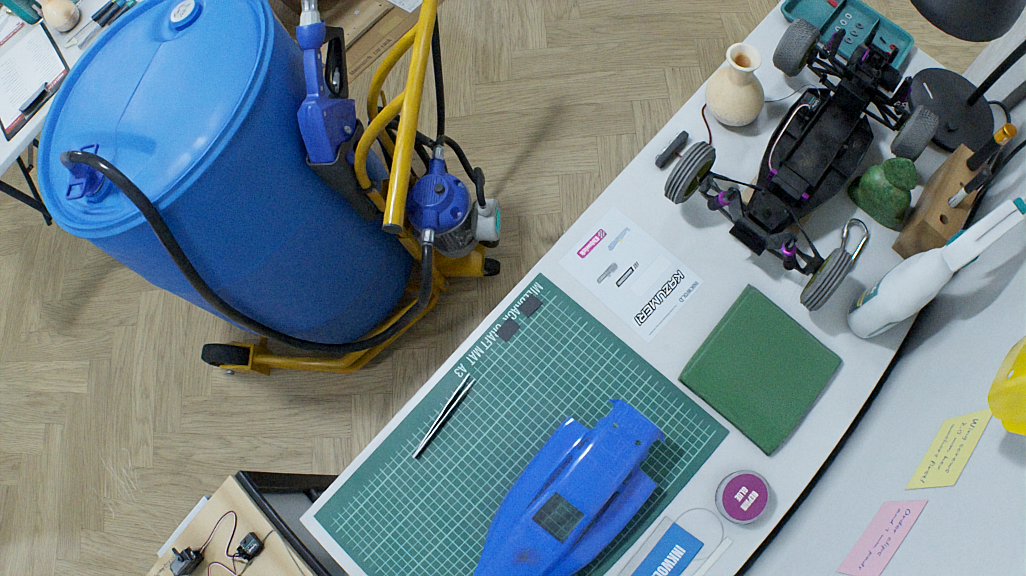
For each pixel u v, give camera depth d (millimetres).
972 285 565
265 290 1029
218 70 765
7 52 1164
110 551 1481
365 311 1350
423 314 1506
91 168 726
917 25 1661
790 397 644
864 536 422
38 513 1549
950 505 331
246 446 1531
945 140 703
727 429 654
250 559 700
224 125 731
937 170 679
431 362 1535
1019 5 439
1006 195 620
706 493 637
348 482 693
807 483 622
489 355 718
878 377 644
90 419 1625
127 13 867
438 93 1224
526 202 1634
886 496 440
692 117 780
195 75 766
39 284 1829
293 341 1238
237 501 729
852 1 795
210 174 756
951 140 701
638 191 758
